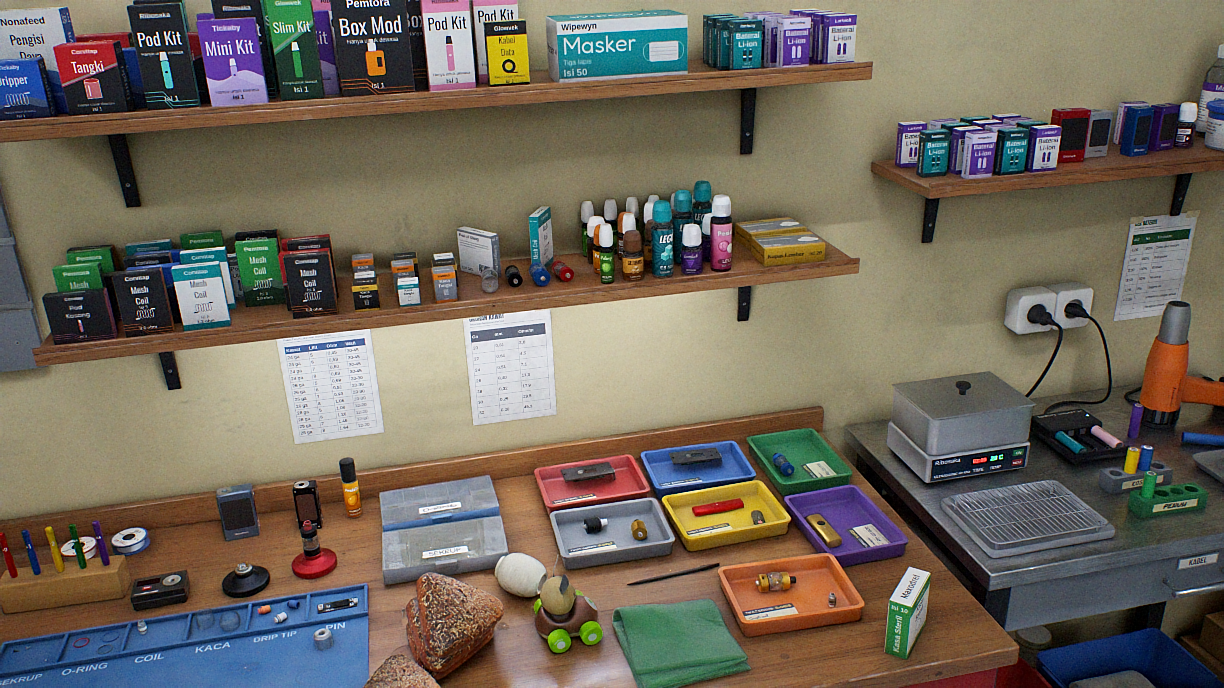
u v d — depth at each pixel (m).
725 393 1.846
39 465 1.607
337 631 1.410
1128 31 1.754
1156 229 1.924
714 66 1.503
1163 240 1.938
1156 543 1.541
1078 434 1.833
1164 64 1.795
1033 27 1.711
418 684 1.237
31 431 1.584
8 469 1.598
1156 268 1.959
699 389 1.830
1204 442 1.804
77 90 1.258
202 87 1.345
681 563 1.536
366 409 1.696
